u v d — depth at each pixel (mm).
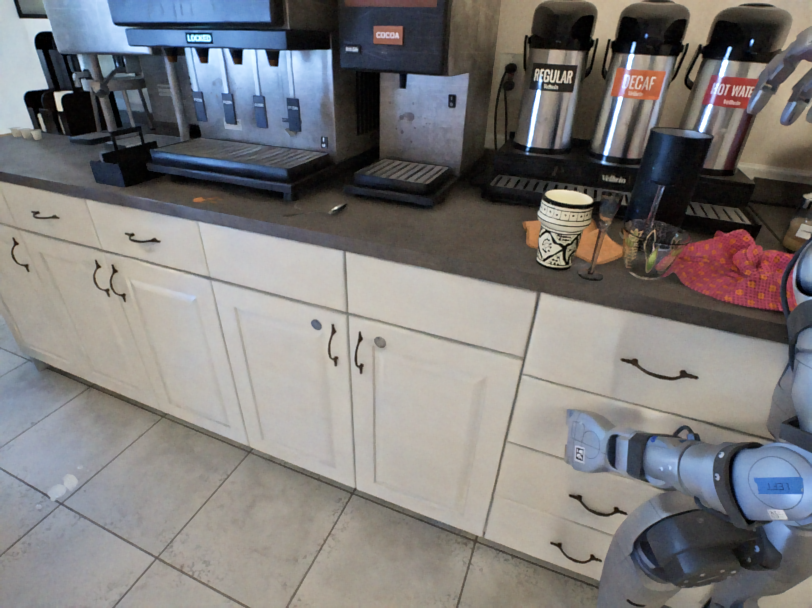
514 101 1215
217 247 990
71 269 1275
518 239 821
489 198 1003
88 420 1580
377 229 841
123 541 1206
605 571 727
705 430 750
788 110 631
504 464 979
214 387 1285
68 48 1128
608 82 943
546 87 962
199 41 854
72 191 1047
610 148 973
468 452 1009
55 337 1540
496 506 1060
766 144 1044
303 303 981
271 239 916
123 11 852
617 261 752
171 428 1564
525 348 813
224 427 1374
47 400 1656
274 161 954
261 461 1458
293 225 846
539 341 791
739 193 911
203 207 919
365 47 819
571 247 688
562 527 1008
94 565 1146
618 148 965
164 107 1425
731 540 530
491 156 1290
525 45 991
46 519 1249
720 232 807
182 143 1091
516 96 1203
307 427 1200
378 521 1290
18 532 1210
